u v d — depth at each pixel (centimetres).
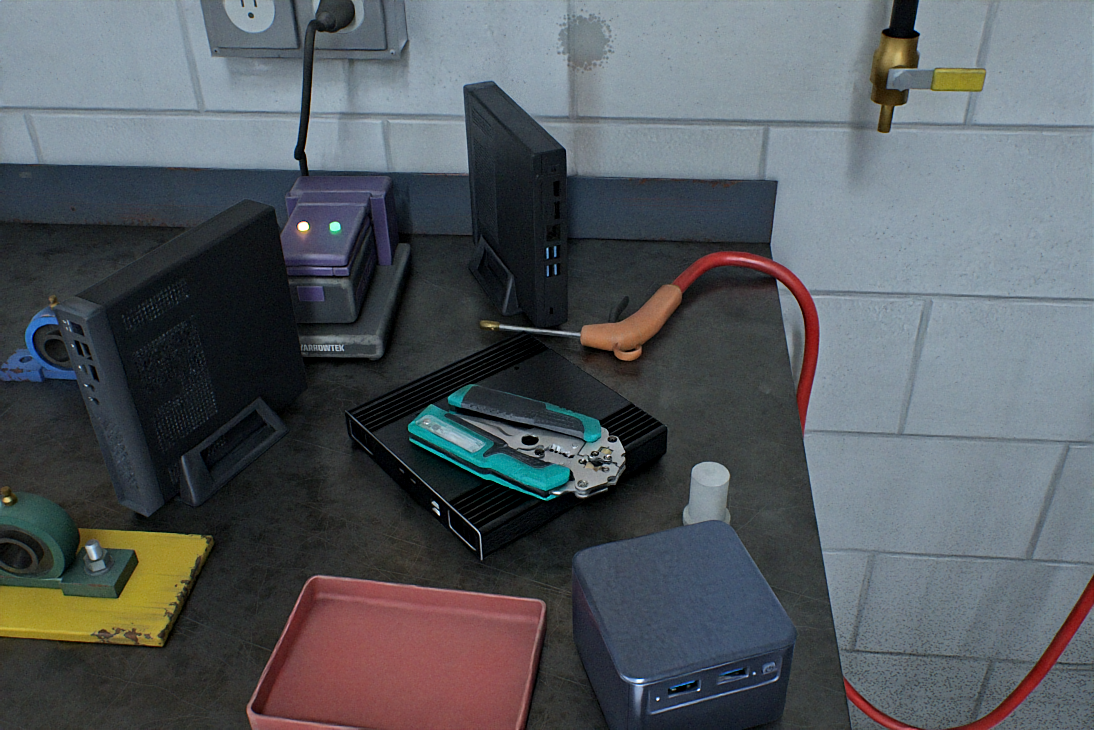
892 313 120.8
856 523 139.6
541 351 94.6
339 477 85.2
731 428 89.5
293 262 94.6
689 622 62.5
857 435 131.3
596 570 66.1
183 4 107.8
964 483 134.0
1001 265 116.0
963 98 105.8
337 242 96.0
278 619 73.0
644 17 104.2
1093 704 155.6
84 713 66.9
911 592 145.9
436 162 115.3
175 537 78.5
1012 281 117.0
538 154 91.1
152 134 116.5
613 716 63.2
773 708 64.4
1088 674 152.0
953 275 117.3
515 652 69.9
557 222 95.6
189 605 74.2
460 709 66.2
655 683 59.5
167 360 77.8
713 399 92.9
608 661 61.9
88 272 113.8
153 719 66.4
